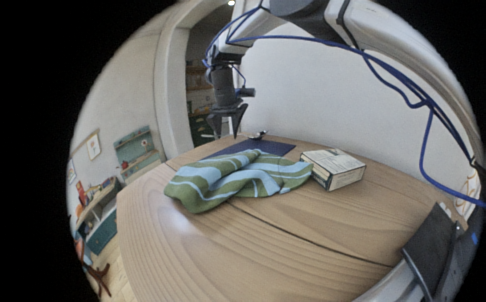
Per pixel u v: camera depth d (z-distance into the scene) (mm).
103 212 492
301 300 74
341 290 77
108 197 633
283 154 307
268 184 175
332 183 182
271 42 271
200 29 662
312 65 284
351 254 107
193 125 1276
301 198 179
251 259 105
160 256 87
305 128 427
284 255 110
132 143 876
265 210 158
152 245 94
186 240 111
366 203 171
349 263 98
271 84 385
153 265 75
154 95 889
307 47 245
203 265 93
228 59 185
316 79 309
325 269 97
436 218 73
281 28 215
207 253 104
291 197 180
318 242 122
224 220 141
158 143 1293
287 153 322
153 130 1140
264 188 177
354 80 253
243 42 127
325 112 362
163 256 88
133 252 75
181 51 515
